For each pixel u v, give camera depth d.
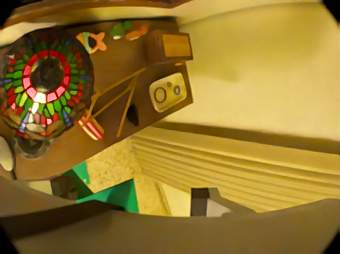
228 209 0.062
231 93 0.953
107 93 0.583
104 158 1.498
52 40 0.253
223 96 0.998
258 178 0.877
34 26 0.314
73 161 0.513
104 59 0.555
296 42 0.581
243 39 0.764
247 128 0.969
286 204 0.791
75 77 0.296
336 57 0.458
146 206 1.912
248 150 0.889
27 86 0.217
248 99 0.894
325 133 0.629
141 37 0.651
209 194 0.080
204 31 0.890
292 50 0.614
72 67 0.283
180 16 0.749
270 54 0.704
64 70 0.263
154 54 0.655
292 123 0.758
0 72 0.198
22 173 0.379
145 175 1.781
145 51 0.676
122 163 1.642
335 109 0.552
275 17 0.593
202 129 1.214
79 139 0.525
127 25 0.477
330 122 0.592
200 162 1.152
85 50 0.340
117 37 0.538
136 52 0.646
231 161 0.971
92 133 0.525
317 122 0.649
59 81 0.251
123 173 1.659
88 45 0.481
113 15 0.515
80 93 0.326
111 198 0.608
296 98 0.697
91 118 0.504
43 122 0.273
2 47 0.294
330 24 0.407
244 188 0.975
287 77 0.691
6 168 0.327
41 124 0.273
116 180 1.605
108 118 0.598
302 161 0.670
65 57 0.264
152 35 0.628
